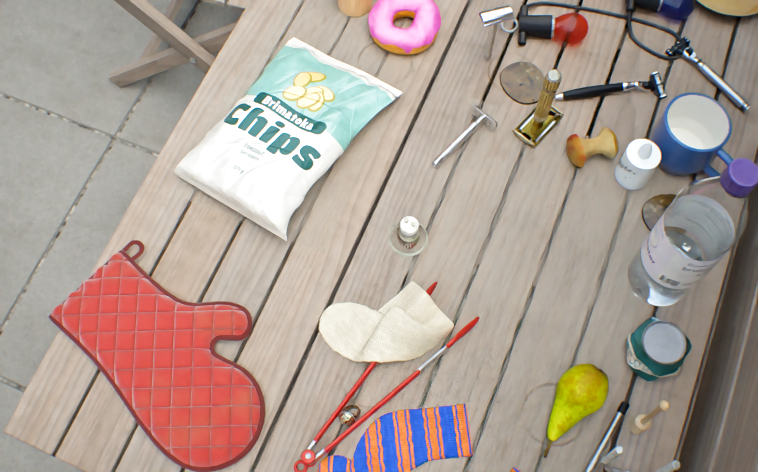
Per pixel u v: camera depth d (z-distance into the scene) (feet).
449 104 3.923
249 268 3.605
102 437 3.323
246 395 3.304
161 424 3.255
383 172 3.784
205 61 5.826
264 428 3.341
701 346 3.482
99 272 3.504
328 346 3.473
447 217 3.700
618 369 3.442
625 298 3.561
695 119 3.802
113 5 7.117
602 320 3.524
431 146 3.837
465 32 4.082
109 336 3.392
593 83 3.976
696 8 4.158
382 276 3.593
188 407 3.282
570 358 3.461
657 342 3.311
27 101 6.743
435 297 3.559
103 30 7.016
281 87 3.772
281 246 3.645
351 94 3.807
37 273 6.171
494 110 3.912
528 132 3.838
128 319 3.420
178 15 7.077
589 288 3.579
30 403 3.373
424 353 3.444
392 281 3.585
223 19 7.064
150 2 7.130
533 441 3.328
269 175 3.552
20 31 7.013
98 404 3.374
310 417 3.360
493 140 3.852
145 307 3.441
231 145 3.620
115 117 6.687
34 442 3.312
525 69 3.981
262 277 3.590
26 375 5.873
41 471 5.616
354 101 3.770
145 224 3.684
